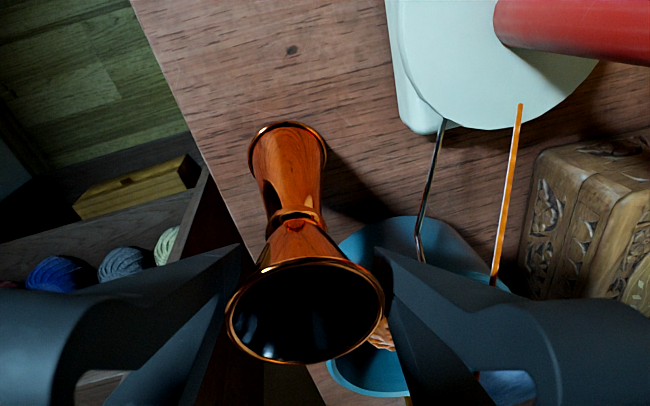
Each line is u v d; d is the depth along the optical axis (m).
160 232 0.579
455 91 0.139
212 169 0.183
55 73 0.785
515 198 0.228
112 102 0.841
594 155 0.191
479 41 0.129
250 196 0.195
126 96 0.839
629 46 0.079
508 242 0.249
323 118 0.177
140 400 0.068
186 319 0.071
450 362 0.081
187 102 0.162
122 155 0.838
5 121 0.798
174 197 0.550
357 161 0.194
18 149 0.815
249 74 0.160
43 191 0.835
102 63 0.791
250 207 0.199
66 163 0.902
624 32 0.078
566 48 0.099
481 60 0.133
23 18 0.718
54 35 0.745
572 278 0.199
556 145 0.210
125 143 0.900
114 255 0.549
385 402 0.349
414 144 0.194
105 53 0.781
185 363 0.076
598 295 0.192
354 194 0.205
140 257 0.566
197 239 0.444
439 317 0.069
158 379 0.072
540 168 0.207
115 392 0.070
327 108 0.175
